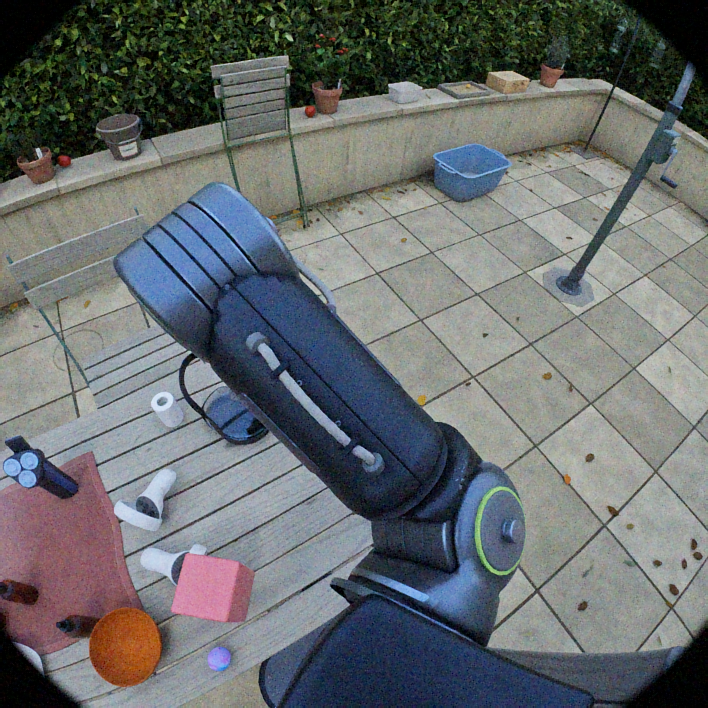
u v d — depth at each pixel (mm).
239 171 2127
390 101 2407
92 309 1909
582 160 3377
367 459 217
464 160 2893
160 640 533
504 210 2708
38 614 565
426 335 1952
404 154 2675
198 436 796
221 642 582
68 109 1771
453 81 2968
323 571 662
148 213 2009
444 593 217
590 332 2047
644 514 1459
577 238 2578
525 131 3161
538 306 2136
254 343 208
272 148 2130
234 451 783
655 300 2261
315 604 629
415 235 2446
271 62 1747
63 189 1651
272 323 216
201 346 220
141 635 568
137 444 775
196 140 1926
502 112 2855
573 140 3632
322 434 224
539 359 1910
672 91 3030
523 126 3100
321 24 2080
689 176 2983
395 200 2673
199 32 1838
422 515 228
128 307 1933
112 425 794
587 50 3532
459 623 210
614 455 1614
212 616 460
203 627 593
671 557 1352
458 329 1991
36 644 531
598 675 218
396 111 2340
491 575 239
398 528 267
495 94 2689
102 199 1817
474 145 2850
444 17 2532
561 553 1360
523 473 1545
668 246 2651
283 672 914
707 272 2512
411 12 2312
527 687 174
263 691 884
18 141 1796
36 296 1010
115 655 539
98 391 1123
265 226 218
